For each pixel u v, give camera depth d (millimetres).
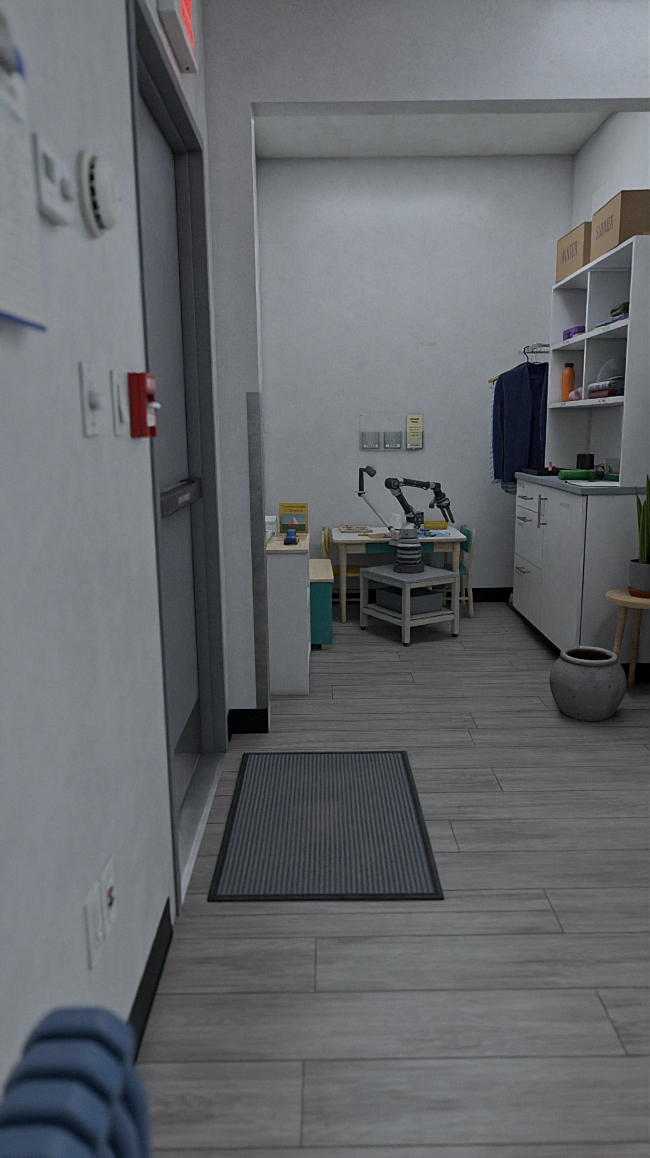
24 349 973
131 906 1465
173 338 2388
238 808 2406
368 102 2603
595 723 3068
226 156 2622
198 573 2689
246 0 2533
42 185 981
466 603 5167
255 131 4243
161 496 1940
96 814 1251
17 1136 639
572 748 2834
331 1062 1447
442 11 2542
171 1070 1434
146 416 1500
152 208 2112
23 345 970
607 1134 1293
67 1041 740
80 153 1199
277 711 3243
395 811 2374
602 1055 1455
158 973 1672
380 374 4914
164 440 2231
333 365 4902
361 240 4761
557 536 3731
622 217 3296
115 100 1428
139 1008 1503
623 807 2393
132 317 1535
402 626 4164
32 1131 643
